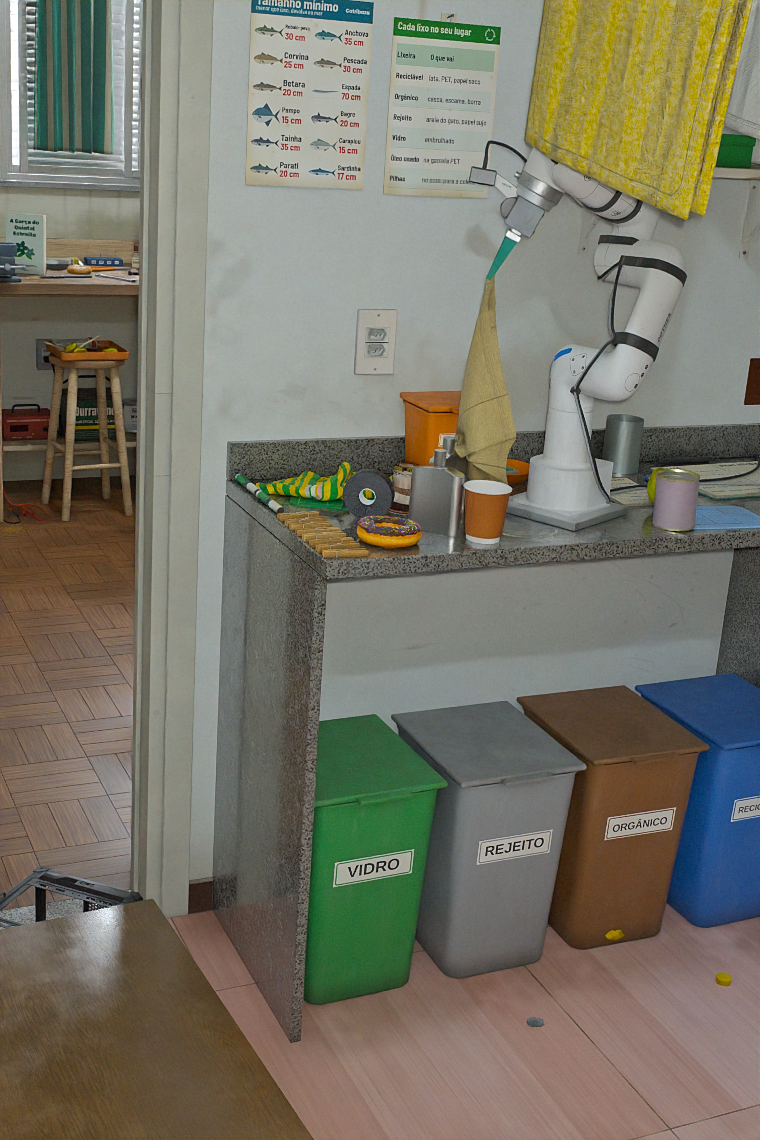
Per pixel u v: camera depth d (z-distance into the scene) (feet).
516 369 9.241
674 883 9.905
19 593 15.104
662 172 6.205
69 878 8.049
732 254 9.638
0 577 15.538
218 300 8.298
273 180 8.183
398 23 8.200
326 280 8.528
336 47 8.097
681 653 10.548
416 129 8.437
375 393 8.888
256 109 8.021
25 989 6.199
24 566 15.935
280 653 7.980
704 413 9.955
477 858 8.699
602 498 8.383
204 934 9.287
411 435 8.758
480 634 9.771
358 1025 8.488
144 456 8.611
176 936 6.659
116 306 19.060
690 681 10.177
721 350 9.847
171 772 9.103
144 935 6.650
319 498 8.238
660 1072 8.261
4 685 12.826
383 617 9.416
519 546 7.731
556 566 9.851
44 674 13.118
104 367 17.238
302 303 8.512
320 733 8.943
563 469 8.195
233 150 8.064
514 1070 8.189
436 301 8.861
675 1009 8.852
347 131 8.271
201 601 8.850
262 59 7.950
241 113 8.017
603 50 6.567
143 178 8.109
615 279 7.943
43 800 10.851
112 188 18.454
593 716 9.476
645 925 9.531
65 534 17.138
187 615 8.808
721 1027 8.709
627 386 7.859
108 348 17.512
